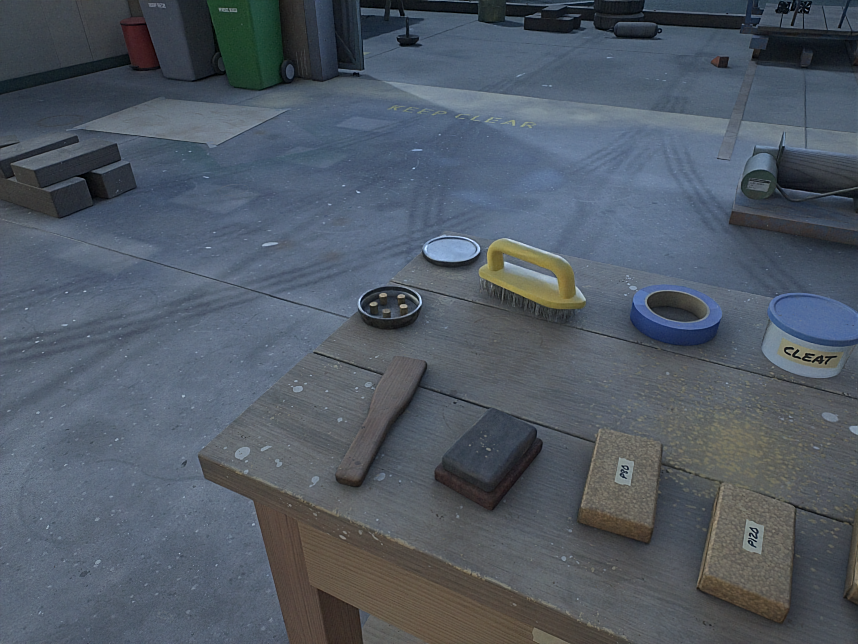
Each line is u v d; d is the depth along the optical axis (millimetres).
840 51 6559
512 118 4553
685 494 584
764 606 473
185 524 1549
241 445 643
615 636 473
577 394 707
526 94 5145
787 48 6726
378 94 5190
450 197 3306
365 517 565
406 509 572
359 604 668
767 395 702
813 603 491
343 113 4708
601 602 493
